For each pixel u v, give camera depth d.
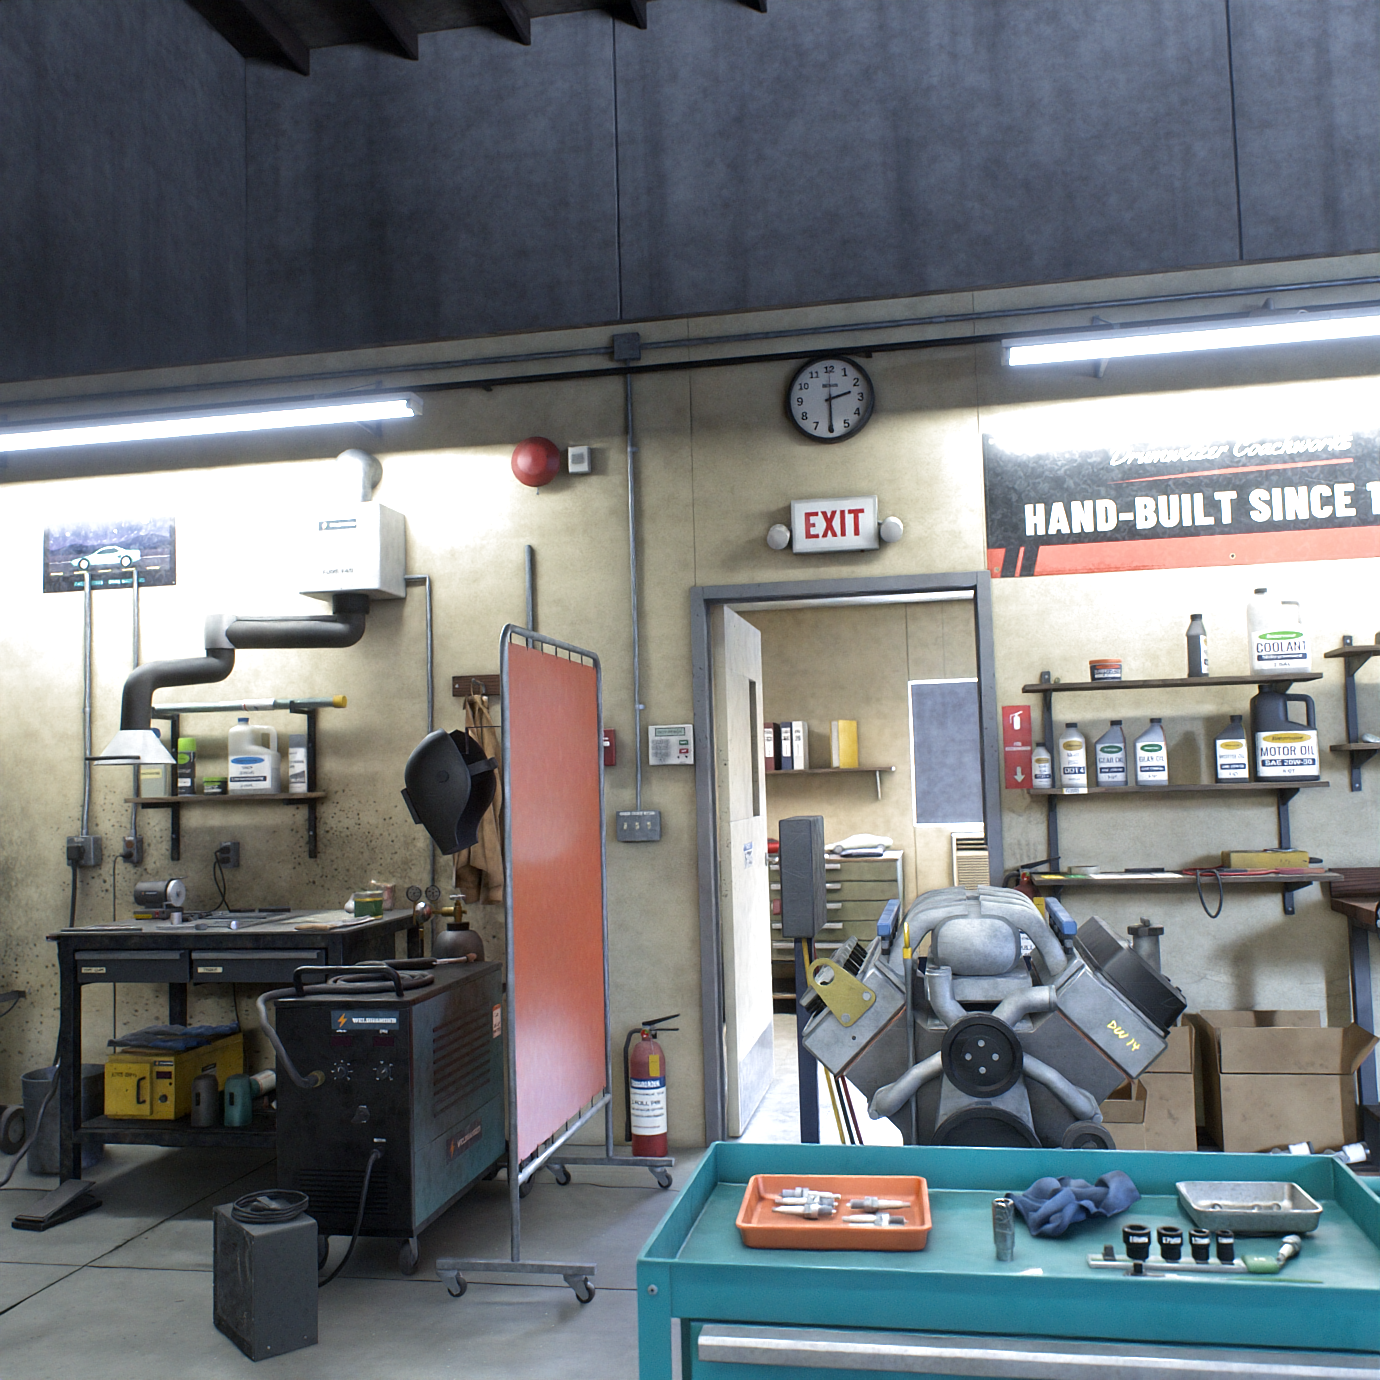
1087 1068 2.089
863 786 8.435
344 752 5.361
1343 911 4.464
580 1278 3.522
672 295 8.867
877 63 8.700
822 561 5.043
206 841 5.452
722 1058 5.052
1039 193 8.451
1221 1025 4.611
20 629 5.673
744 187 8.819
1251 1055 4.298
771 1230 1.572
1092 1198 1.628
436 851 5.263
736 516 5.116
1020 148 8.491
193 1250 4.024
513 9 8.802
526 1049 3.731
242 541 5.503
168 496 5.577
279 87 9.511
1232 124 8.265
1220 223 8.231
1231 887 4.700
